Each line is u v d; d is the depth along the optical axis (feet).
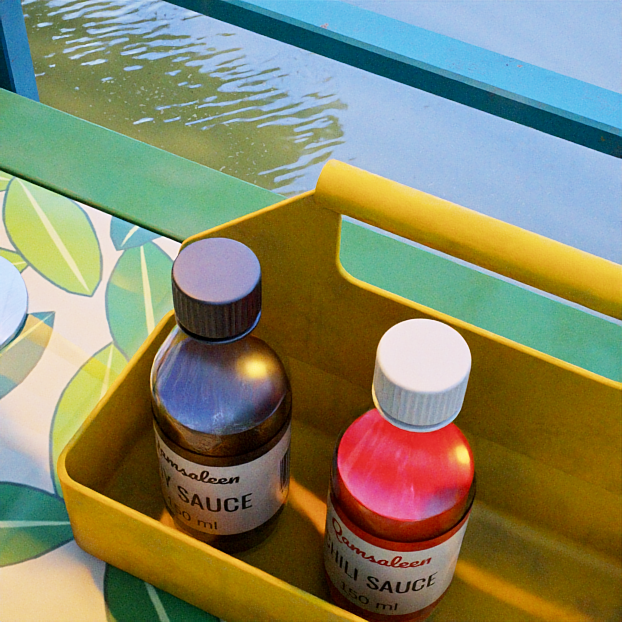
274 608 1.349
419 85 3.287
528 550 1.530
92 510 1.390
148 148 3.428
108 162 3.385
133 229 1.885
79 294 1.793
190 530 1.454
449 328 1.147
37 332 1.743
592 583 1.503
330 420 1.589
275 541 1.523
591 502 1.448
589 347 3.024
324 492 1.572
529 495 1.499
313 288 1.398
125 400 1.502
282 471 1.409
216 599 1.408
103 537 1.433
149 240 1.869
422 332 1.142
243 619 1.414
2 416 1.647
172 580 1.429
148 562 1.424
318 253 1.348
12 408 1.656
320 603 1.291
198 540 1.337
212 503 1.383
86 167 3.368
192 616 1.471
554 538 1.533
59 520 1.548
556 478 1.446
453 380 1.107
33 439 1.625
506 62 3.252
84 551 1.522
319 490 1.574
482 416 1.424
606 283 1.160
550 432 1.385
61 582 1.493
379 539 1.252
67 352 1.722
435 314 1.333
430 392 1.099
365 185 1.228
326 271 1.364
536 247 1.181
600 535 1.489
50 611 1.468
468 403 1.418
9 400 1.665
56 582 1.493
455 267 3.181
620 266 1.175
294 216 1.321
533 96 3.165
